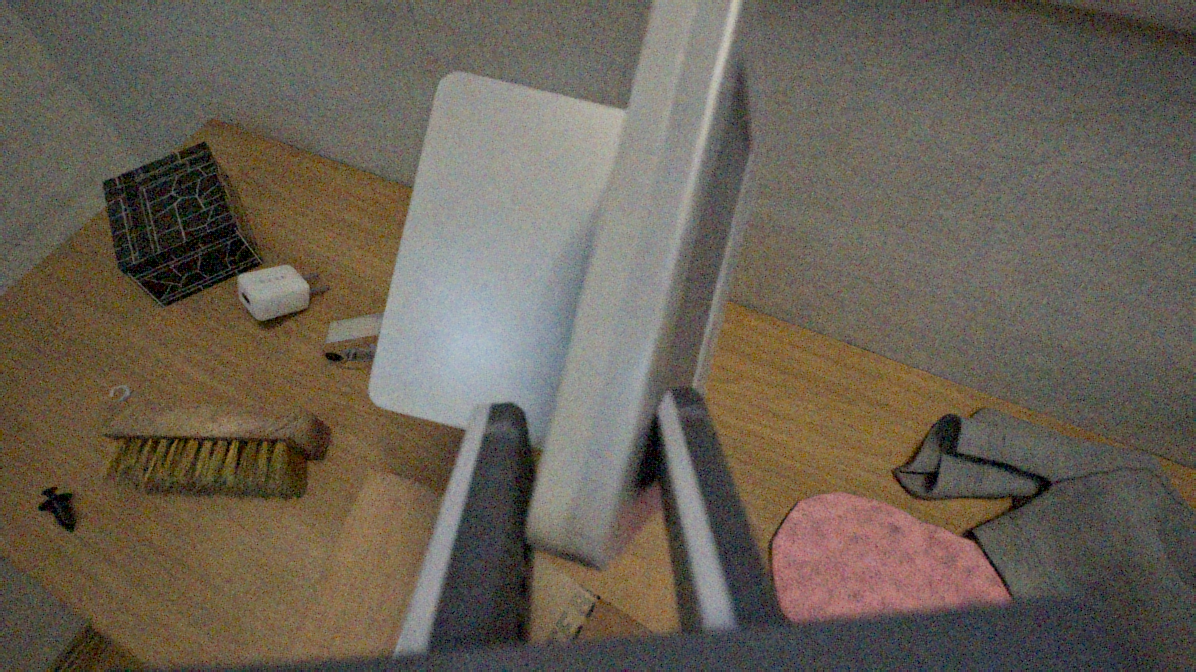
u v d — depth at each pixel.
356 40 0.446
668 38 0.090
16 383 0.471
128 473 0.390
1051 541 0.350
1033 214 0.313
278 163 0.593
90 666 1.040
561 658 0.051
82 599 0.382
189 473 0.387
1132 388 0.369
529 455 0.114
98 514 0.411
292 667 0.051
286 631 0.367
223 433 0.387
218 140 0.616
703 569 0.071
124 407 0.399
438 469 0.418
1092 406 0.396
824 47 0.296
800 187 0.369
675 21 0.090
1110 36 0.239
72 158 0.766
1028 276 0.343
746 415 0.429
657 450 0.115
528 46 0.379
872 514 0.379
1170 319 0.322
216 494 0.415
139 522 0.407
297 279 0.482
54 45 0.680
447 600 0.070
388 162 0.555
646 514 0.120
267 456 0.388
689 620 0.081
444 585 0.072
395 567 0.367
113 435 0.392
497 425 0.105
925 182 0.328
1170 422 0.376
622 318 0.091
